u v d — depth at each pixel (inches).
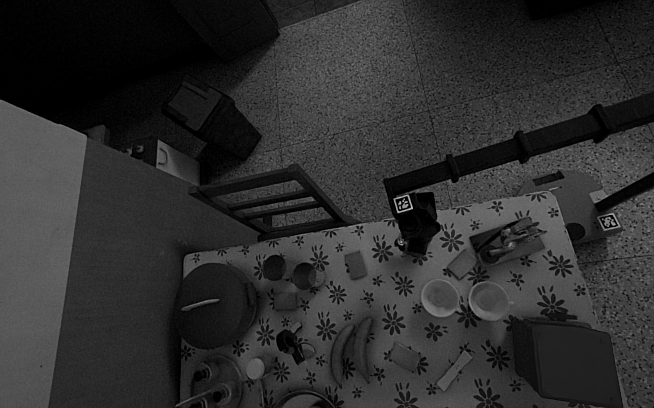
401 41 81.25
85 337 32.88
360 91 80.81
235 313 37.65
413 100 75.94
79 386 31.52
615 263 56.37
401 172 72.12
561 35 69.85
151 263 42.48
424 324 35.63
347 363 36.86
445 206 67.38
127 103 105.64
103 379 33.76
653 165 58.64
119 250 38.41
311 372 37.74
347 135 78.56
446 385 33.26
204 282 39.38
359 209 72.67
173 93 75.22
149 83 105.08
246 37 90.98
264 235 57.30
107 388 33.97
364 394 35.49
